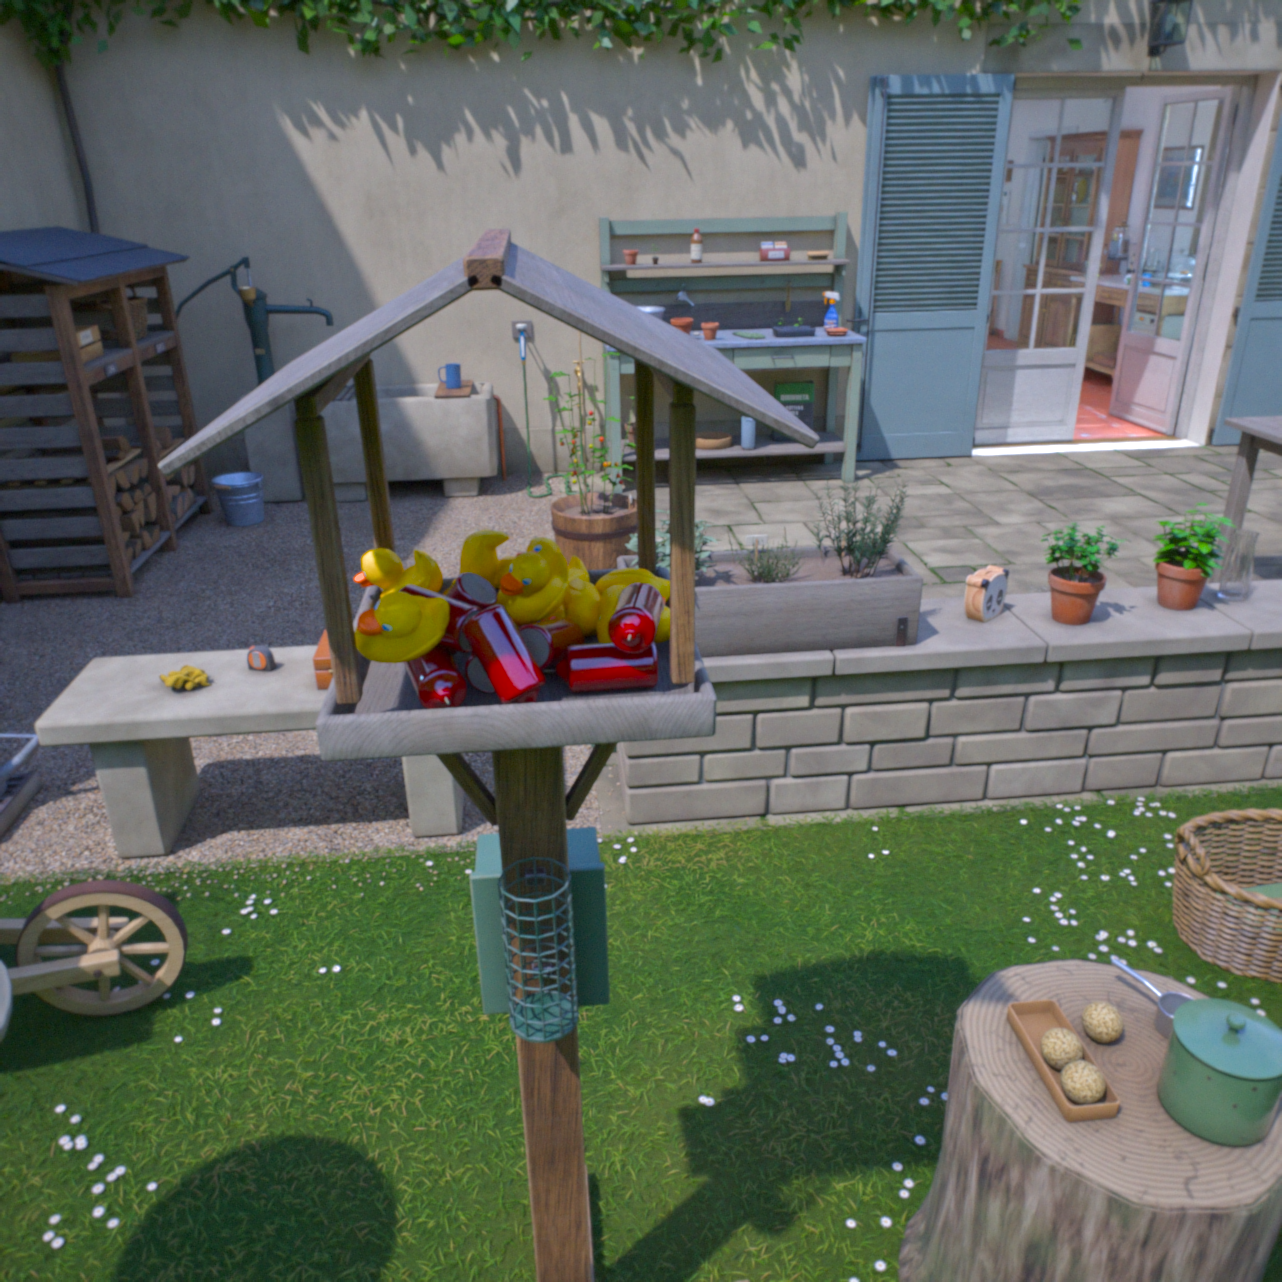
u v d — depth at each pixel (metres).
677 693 1.067
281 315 6.157
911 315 6.473
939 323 6.511
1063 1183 1.355
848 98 5.993
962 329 6.547
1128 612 3.057
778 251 6.153
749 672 2.804
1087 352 9.427
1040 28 5.943
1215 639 2.911
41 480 4.612
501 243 0.910
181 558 5.288
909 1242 1.793
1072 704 2.984
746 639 2.807
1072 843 2.885
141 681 2.885
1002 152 6.140
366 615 0.955
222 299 6.089
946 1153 1.631
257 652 2.903
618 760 3.220
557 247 6.160
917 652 2.833
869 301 6.380
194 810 3.132
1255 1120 1.351
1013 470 6.571
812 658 2.808
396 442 6.009
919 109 6.011
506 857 1.228
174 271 6.002
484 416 6.001
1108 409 8.224
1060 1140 1.388
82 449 4.973
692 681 1.012
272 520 5.859
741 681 2.846
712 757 2.943
